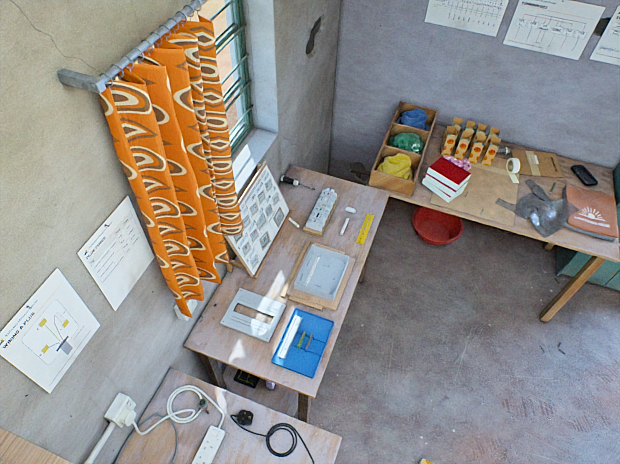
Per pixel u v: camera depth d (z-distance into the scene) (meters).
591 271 2.493
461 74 2.678
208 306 2.005
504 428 2.533
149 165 1.135
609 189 2.648
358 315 2.956
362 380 2.684
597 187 2.656
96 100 1.013
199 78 1.160
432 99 2.870
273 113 2.164
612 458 2.447
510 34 2.407
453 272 3.198
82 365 1.257
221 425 1.698
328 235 2.282
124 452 1.626
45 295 1.033
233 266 2.144
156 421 1.699
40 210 0.951
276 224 2.185
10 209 0.878
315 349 1.890
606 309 3.046
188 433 1.676
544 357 2.812
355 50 2.809
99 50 0.976
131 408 1.528
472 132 2.719
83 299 1.177
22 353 1.016
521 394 2.659
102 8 0.948
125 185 1.212
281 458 1.633
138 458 1.616
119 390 1.497
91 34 0.942
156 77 1.009
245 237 1.969
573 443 2.491
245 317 1.962
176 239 1.353
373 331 2.888
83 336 1.216
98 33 0.959
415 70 2.764
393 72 2.827
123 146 1.029
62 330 1.126
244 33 1.882
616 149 2.668
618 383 2.719
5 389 1.003
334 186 2.502
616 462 2.434
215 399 1.759
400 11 2.532
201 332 1.925
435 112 2.888
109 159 1.115
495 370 2.748
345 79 2.990
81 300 1.163
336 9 2.568
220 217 1.729
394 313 2.975
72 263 1.095
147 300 1.500
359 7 2.600
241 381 2.452
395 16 2.563
